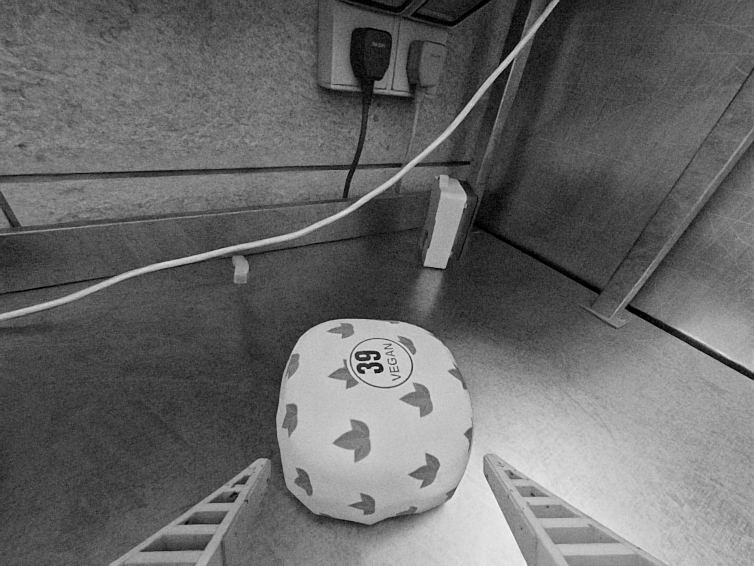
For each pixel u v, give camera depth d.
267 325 0.293
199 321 0.287
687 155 0.321
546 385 0.271
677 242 0.341
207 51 0.305
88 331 0.263
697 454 0.232
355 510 0.154
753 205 0.290
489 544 0.172
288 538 0.164
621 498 0.200
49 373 0.226
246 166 0.380
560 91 0.409
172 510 0.168
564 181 0.428
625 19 0.339
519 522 0.098
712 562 0.176
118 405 0.213
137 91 0.295
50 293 0.295
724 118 0.255
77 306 0.285
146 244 0.326
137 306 0.294
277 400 0.229
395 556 0.163
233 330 0.282
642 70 0.336
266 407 0.224
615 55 0.353
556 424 0.240
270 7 0.311
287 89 0.358
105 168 0.313
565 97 0.405
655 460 0.224
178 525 0.095
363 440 0.149
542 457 0.216
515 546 0.172
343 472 0.143
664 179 0.340
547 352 0.306
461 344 0.301
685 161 0.323
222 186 0.379
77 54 0.264
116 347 0.252
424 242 0.431
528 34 0.297
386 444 0.149
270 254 0.399
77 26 0.256
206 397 0.225
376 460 0.146
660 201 0.346
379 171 0.483
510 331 0.326
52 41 0.253
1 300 0.280
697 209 0.288
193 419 0.211
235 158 0.369
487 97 0.512
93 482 0.174
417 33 0.356
